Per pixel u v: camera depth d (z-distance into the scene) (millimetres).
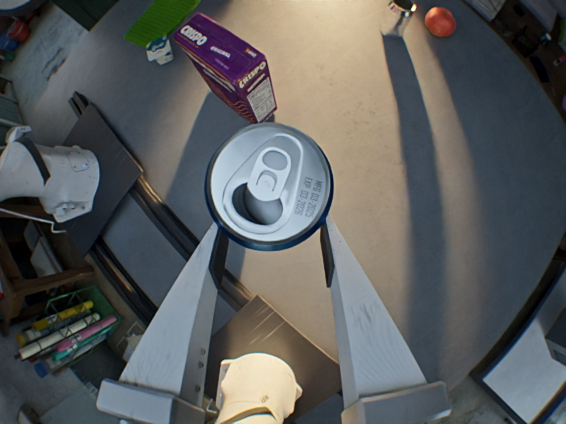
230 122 542
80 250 517
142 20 553
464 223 501
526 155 487
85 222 517
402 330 506
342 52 528
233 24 549
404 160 515
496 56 496
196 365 78
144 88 561
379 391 60
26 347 715
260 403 341
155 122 556
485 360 1249
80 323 1183
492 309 488
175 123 552
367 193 519
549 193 478
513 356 1018
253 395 358
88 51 585
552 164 477
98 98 573
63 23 1573
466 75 504
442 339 497
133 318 1426
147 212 510
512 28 563
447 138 508
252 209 222
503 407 747
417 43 515
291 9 539
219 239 119
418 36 515
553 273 1215
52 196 411
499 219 493
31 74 1585
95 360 1234
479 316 490
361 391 60
